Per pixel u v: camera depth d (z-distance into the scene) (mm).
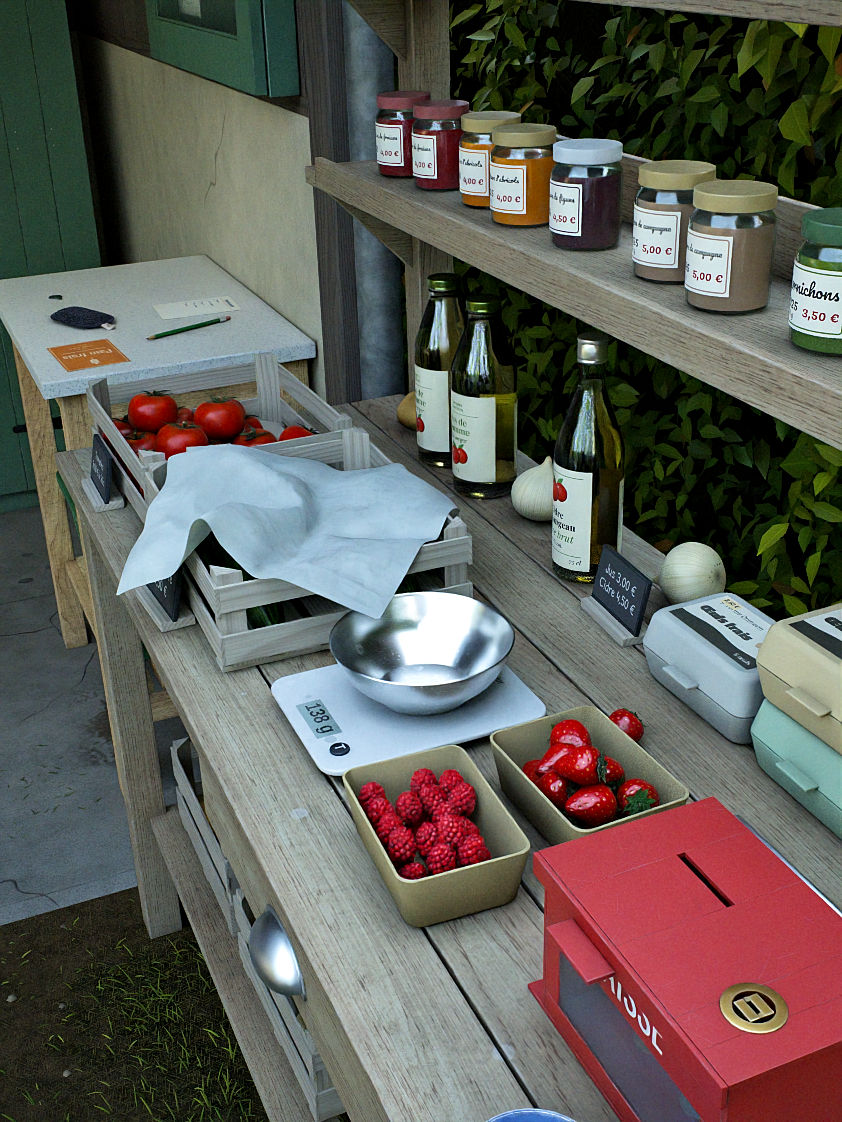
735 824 859
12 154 3313
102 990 2066
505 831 1010
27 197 3368
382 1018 897
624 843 845
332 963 945
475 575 1482
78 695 2837
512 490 1594
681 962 750
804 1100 710
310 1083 1532
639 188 1397
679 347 1047
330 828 1083
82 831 2417
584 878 816
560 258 1302
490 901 981
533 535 1571
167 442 1625
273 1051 1646
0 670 2940
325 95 1975
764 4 917
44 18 3219
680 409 1850
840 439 890
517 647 1337
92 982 2092
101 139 3708
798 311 1005
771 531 1668
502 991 916
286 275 2346
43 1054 1962
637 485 2086
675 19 1633
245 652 1299
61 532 2893
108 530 1616
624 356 2190
